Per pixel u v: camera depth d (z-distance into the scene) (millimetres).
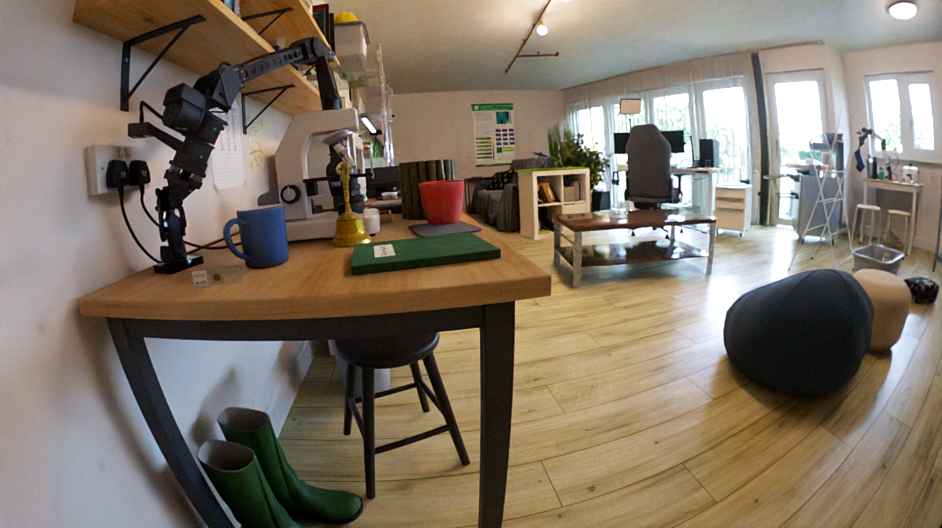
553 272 2644
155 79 602
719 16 2261
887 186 1367
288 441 1015
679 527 490
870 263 983
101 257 449
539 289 390
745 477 531
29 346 262
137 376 407
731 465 598
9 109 240
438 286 386
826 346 588
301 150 728
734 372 997
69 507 219
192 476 454
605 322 1696
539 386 1251
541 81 5708
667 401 982
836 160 1843
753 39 2531
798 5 1483
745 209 2783
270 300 376
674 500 578
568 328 1701
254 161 1183
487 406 435
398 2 2604
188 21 487
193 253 673
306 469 889
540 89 6377
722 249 2594
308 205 761
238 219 491
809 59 2134
